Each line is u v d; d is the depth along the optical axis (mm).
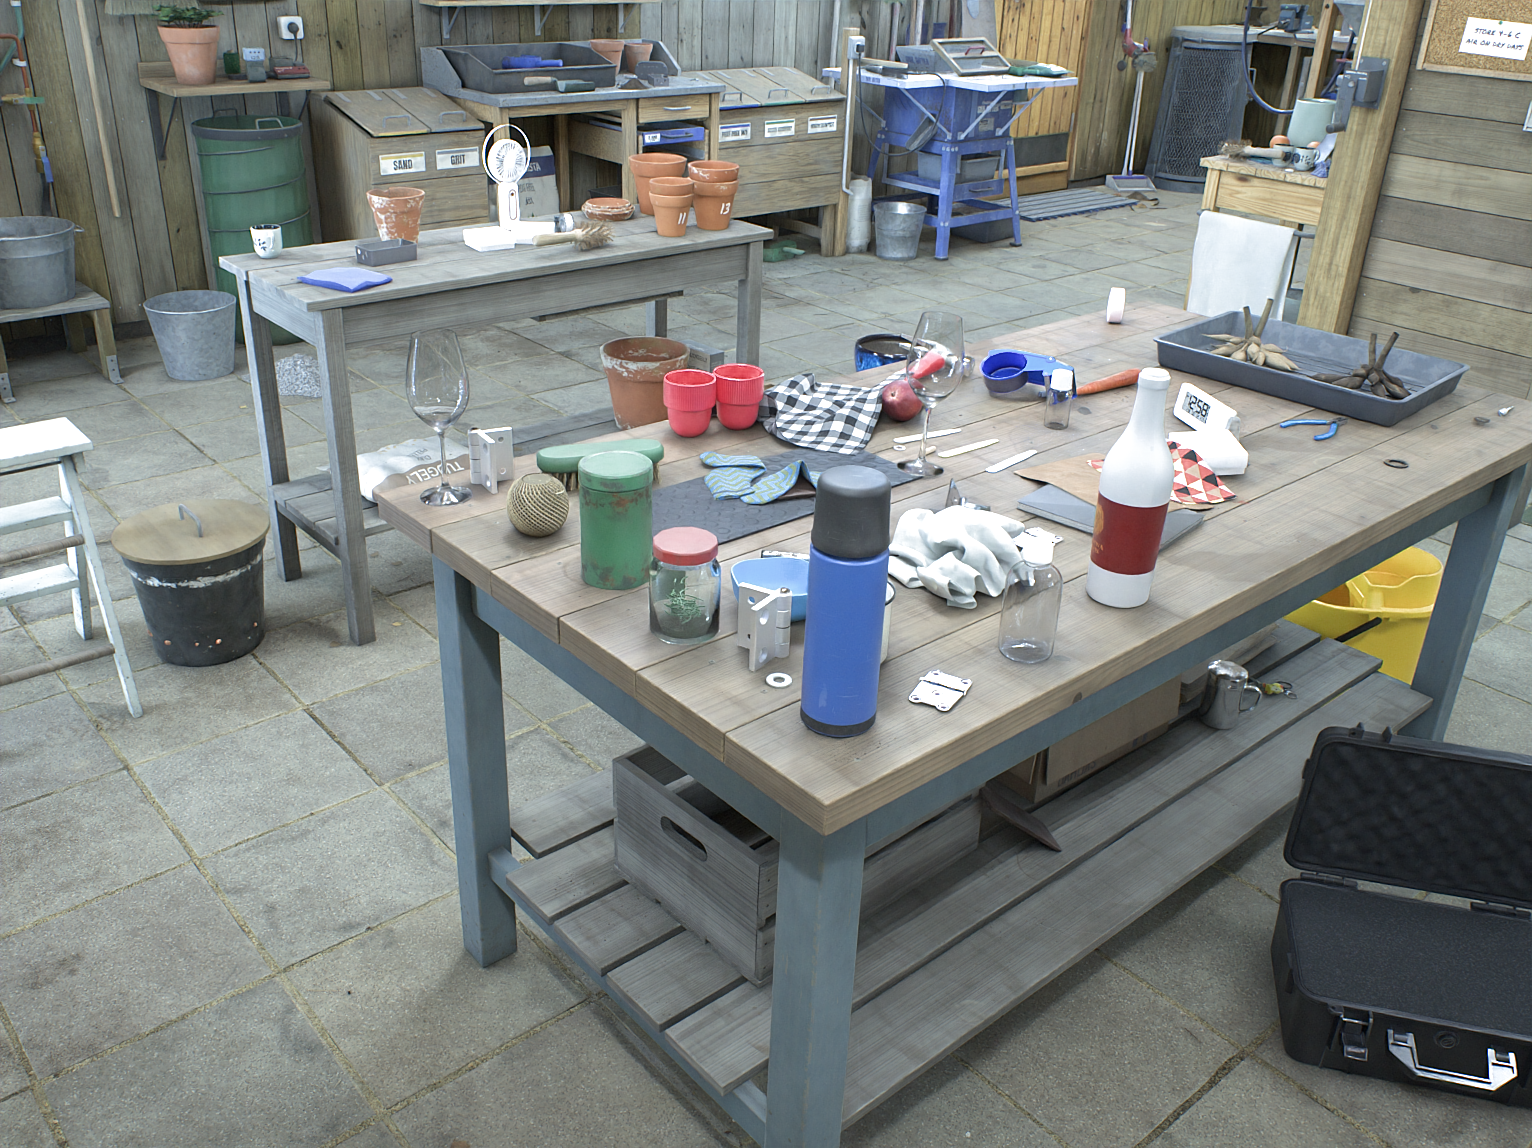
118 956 2127
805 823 1341
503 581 1604
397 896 2277
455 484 1859
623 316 5512
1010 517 1821
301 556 3425
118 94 4698
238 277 2983
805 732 1328
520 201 5618
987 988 1795
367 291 2741
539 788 2567
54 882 2278
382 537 3544
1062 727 1615
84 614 2957
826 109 6209
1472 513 2375
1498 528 2360
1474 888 2135
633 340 3640
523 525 1691
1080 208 7802
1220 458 1955
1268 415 2238
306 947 2159
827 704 1305
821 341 5291
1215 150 8375
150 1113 1857
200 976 2094
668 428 2086
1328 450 2099
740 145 5953
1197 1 8613
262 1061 1946
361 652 3004
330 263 2936
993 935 1889
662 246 3191
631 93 5353
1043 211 7676
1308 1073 1993
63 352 4844
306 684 2875
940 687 1406
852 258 6572
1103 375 2404
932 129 6285
